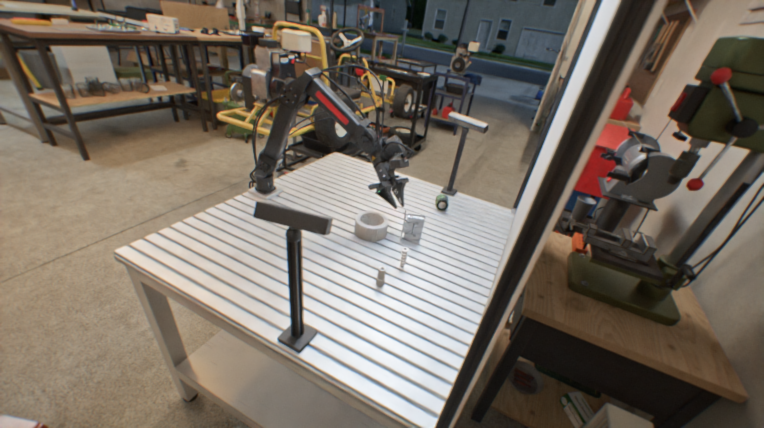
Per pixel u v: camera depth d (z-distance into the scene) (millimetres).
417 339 726
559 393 1303
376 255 960
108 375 1245
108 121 3340
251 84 1913
